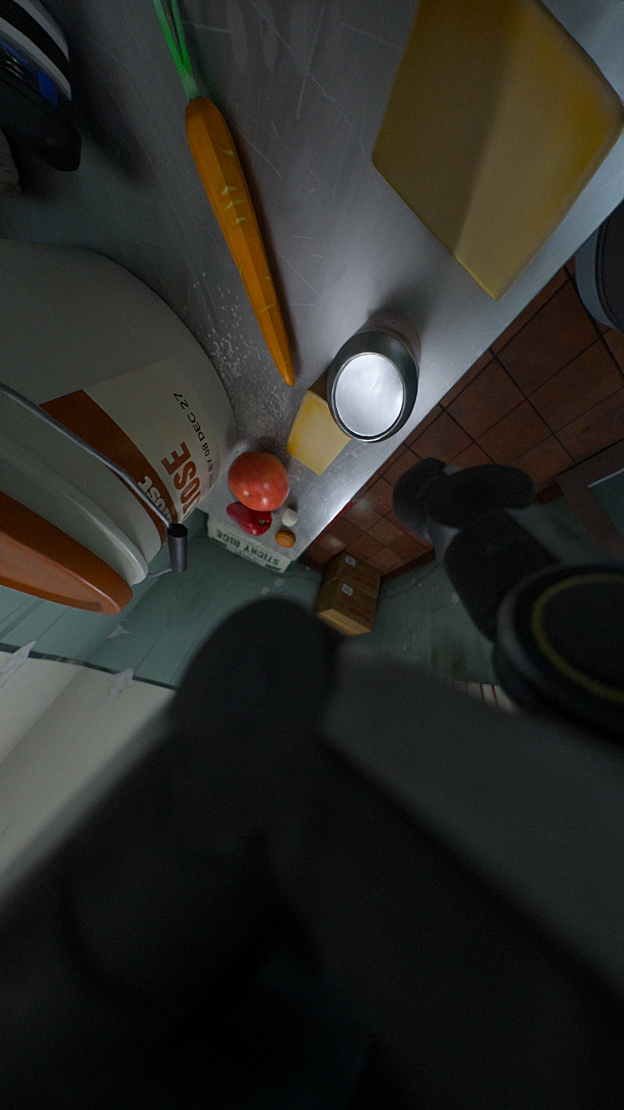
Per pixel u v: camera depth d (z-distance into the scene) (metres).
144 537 0.212
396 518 1.477
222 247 0.190
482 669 0.951
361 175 0.152
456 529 0.058
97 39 0.137
